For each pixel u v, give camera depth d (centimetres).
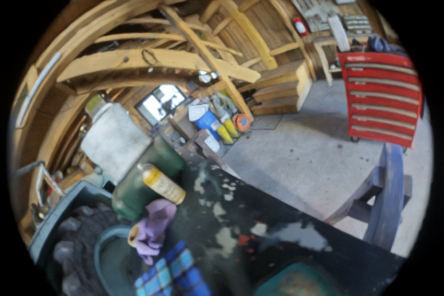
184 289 16.4
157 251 28.1
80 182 46.5
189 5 184.3
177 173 51.2
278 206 21.3
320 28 95.9
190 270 20.2
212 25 229.5
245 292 12.3
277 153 139.5
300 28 118.4
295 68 159.7
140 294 17.3
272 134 168.6
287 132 151.9
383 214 6.7
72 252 14.1
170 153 47.3
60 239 13.9
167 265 23.6
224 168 95.6
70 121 130.4
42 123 63.1
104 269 26.1
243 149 186.0
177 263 23.0
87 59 73.2
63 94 92.1
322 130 115.2
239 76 209.2
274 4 103.1
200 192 38.6
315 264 10.0
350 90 50.4
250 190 28.2
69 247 14.1
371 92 34.9
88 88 131.1
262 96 216.9
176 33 203.0
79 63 66.8
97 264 22.2
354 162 69.2
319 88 168.2
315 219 15.2
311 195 83.3
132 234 41.2
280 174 118.0
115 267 32.8
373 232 6.9
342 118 102.4
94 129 34.5
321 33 104.6
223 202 30.4
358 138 70.4
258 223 21.3
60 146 148.5
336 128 102.3
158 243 29.5
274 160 135.4
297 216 17.6
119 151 42.6
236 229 23.0
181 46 333.6
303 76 167.4
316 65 168.3
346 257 7.4
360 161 64.7
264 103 213.5
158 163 45.4
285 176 112.6
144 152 49.9
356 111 56.0
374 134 49.8
